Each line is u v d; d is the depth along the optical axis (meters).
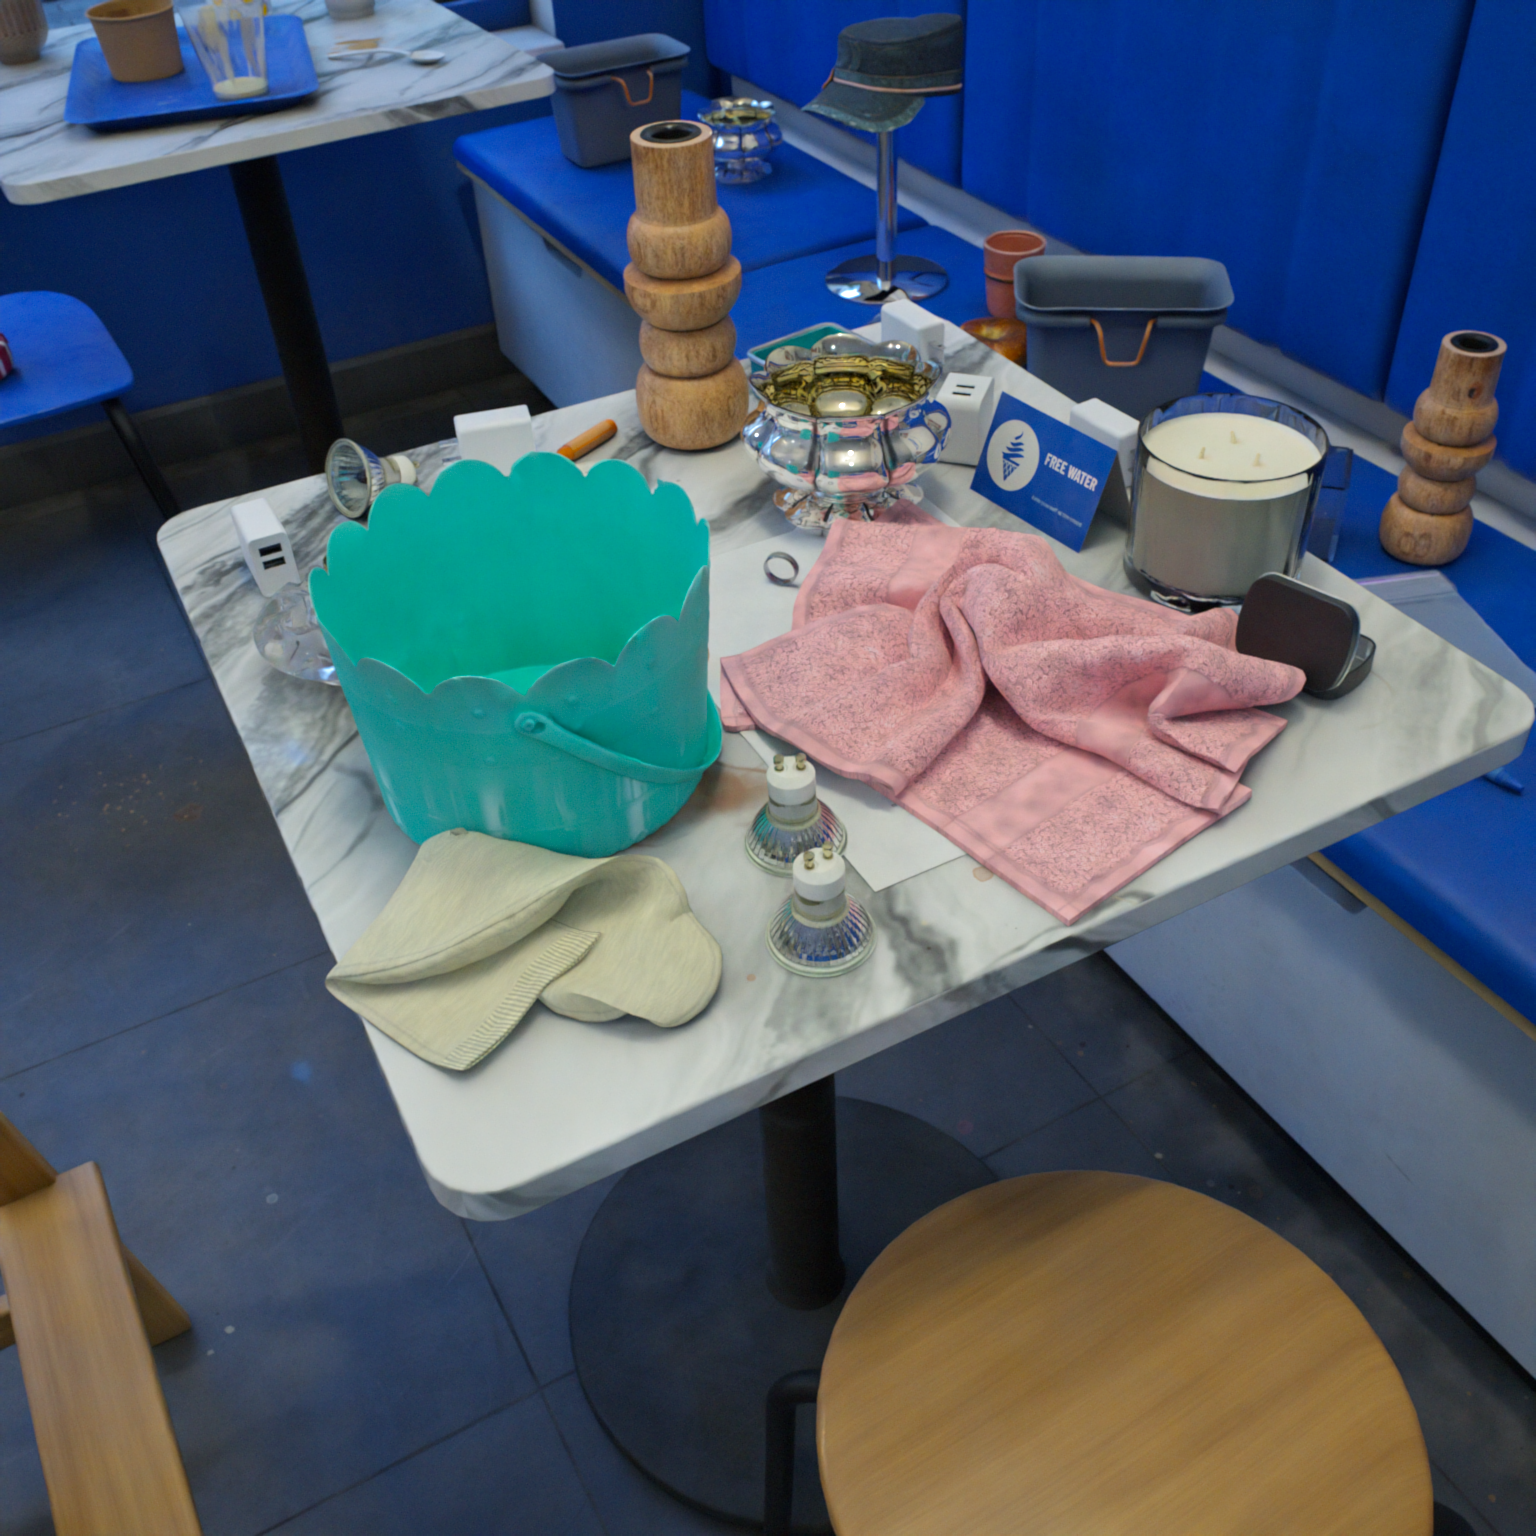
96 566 2.364
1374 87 1.419
